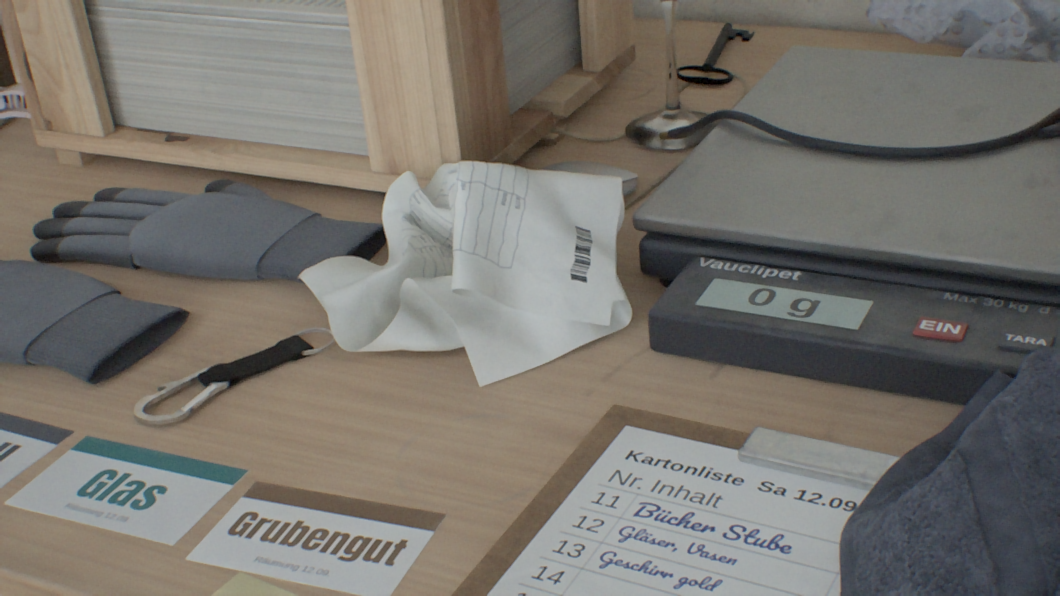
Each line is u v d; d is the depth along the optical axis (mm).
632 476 640
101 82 1010
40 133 1047
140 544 632
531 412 701
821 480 626
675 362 731
